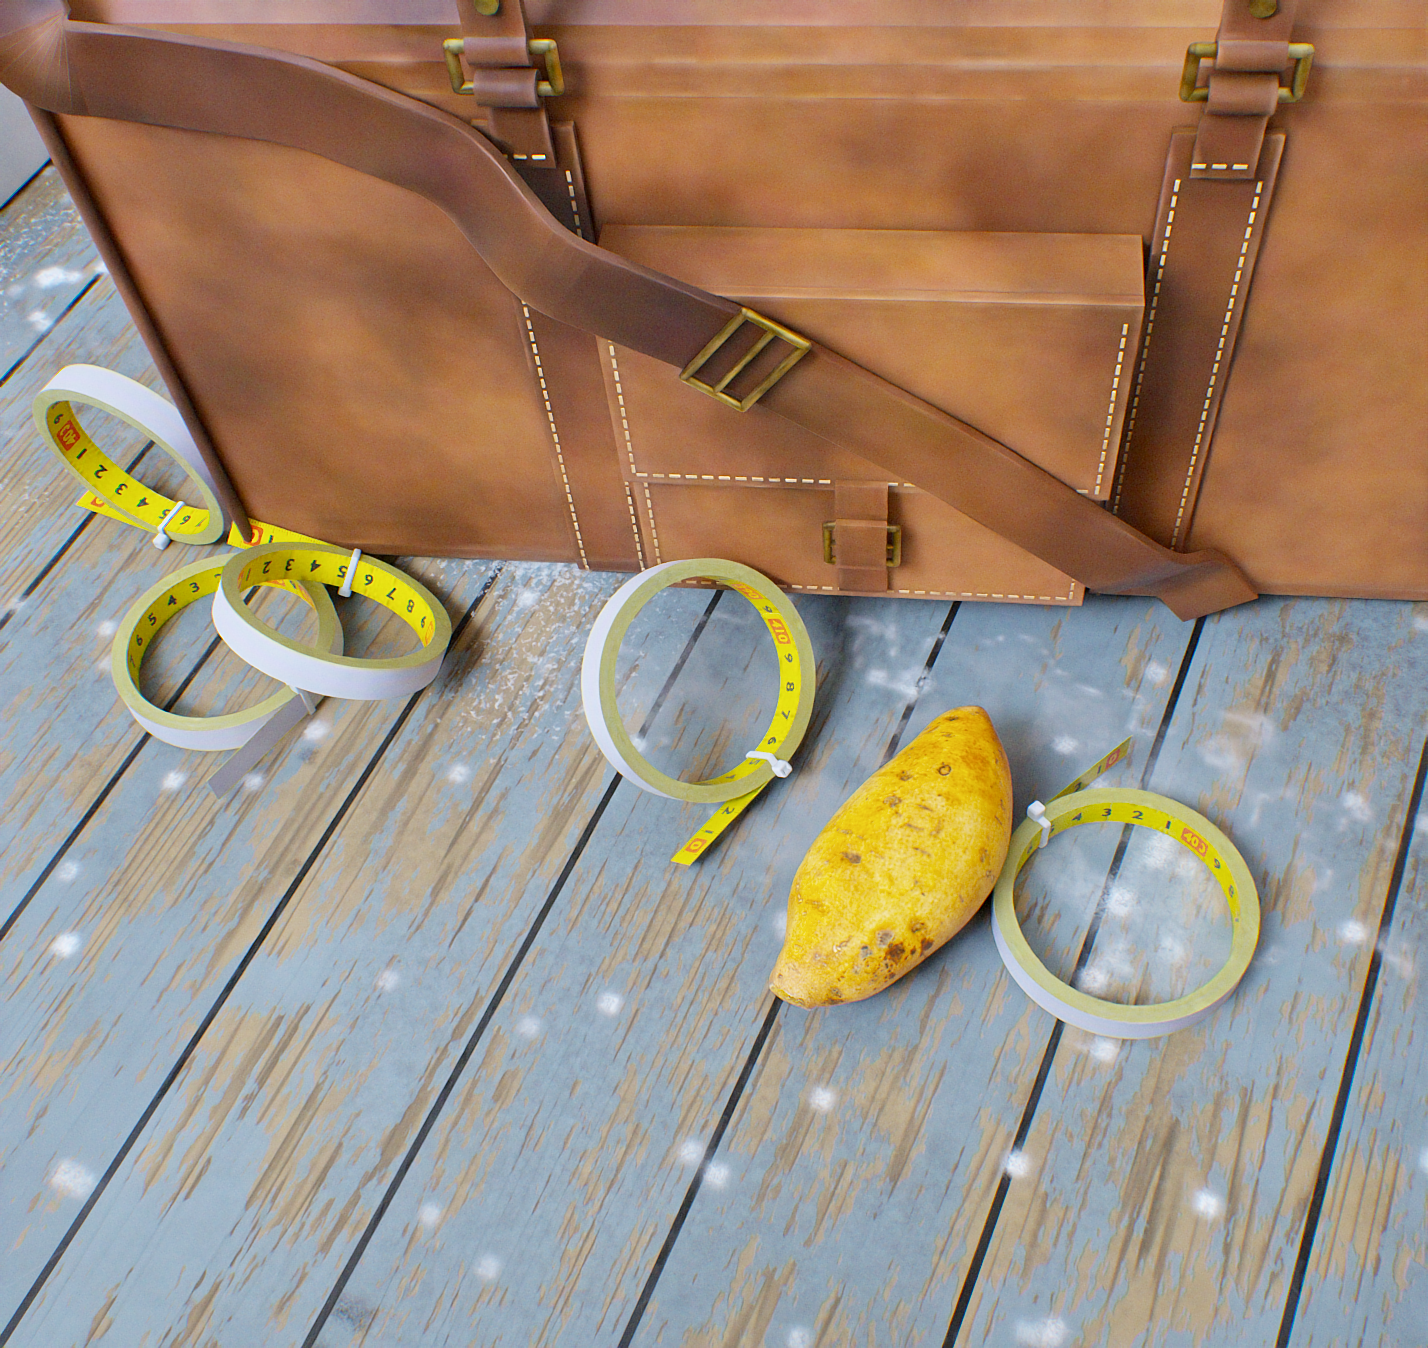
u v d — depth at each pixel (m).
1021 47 0.415
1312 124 0.420
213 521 0.617
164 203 0.485
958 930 0.507
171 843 0.570
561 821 0.564
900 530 0.525
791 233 0.466
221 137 0.463
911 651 0.593
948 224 0.460
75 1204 0.500
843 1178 0.488
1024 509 0.505
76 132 0.467
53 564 0.646
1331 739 0.560
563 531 0.595
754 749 0.575
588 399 0.532
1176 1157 0.484
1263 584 0.576
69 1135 0.512
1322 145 0.425
